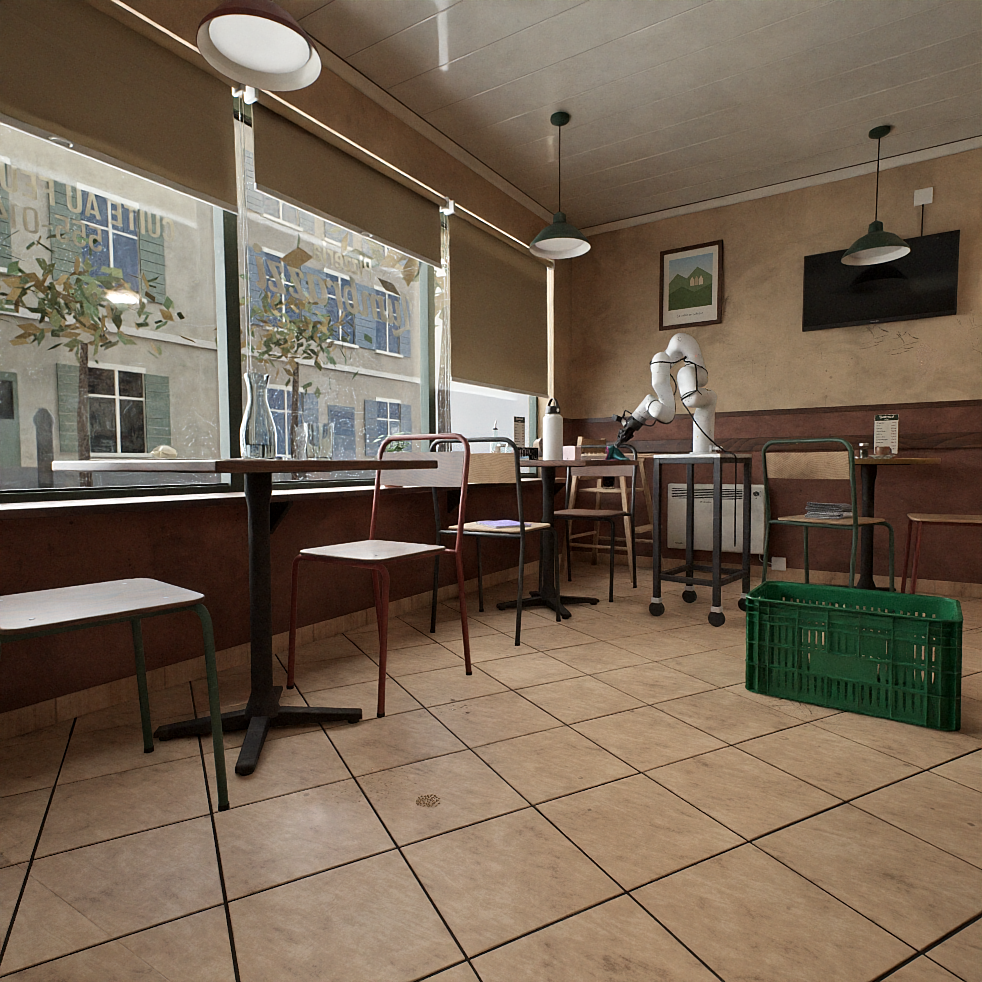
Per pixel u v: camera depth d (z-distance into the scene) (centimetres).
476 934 99.1
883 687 181.2
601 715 182.8
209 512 218.4
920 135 327.8
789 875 113.0
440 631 274.0
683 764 153.4
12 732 171.4
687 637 263.3
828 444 372.5
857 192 361.5
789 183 377.2
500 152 339.0
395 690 203.5
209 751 161.9
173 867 116.1
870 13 238.9
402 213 303.5
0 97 169.1
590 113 302.1
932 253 337.9
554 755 158.1
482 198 357.3
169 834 126.3
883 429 344.4
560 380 445.6
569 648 248.2
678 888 109.4
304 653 243.7
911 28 247.7
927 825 128.7
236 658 228.3
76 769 153.6
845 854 119.1
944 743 165.5
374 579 236.1
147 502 184.0
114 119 192.8
